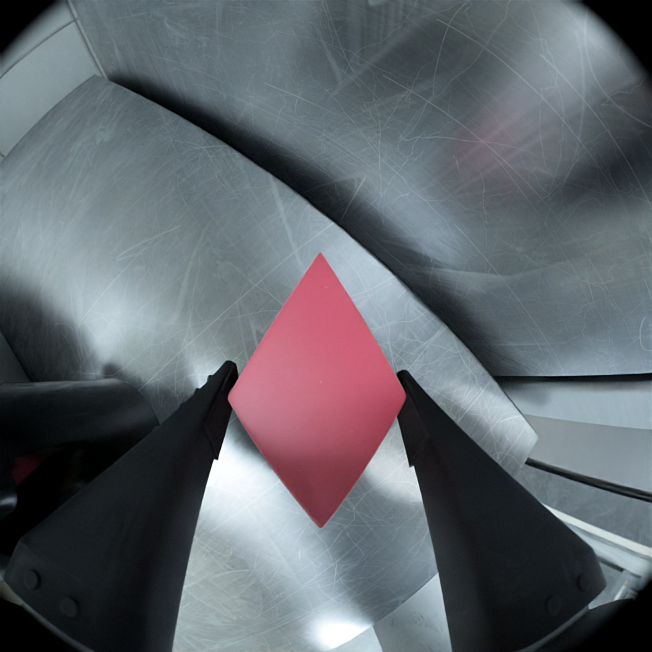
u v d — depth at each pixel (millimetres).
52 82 114
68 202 129
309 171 146
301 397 80
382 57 56
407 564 122
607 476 355
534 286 89
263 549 115
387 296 146
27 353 110
